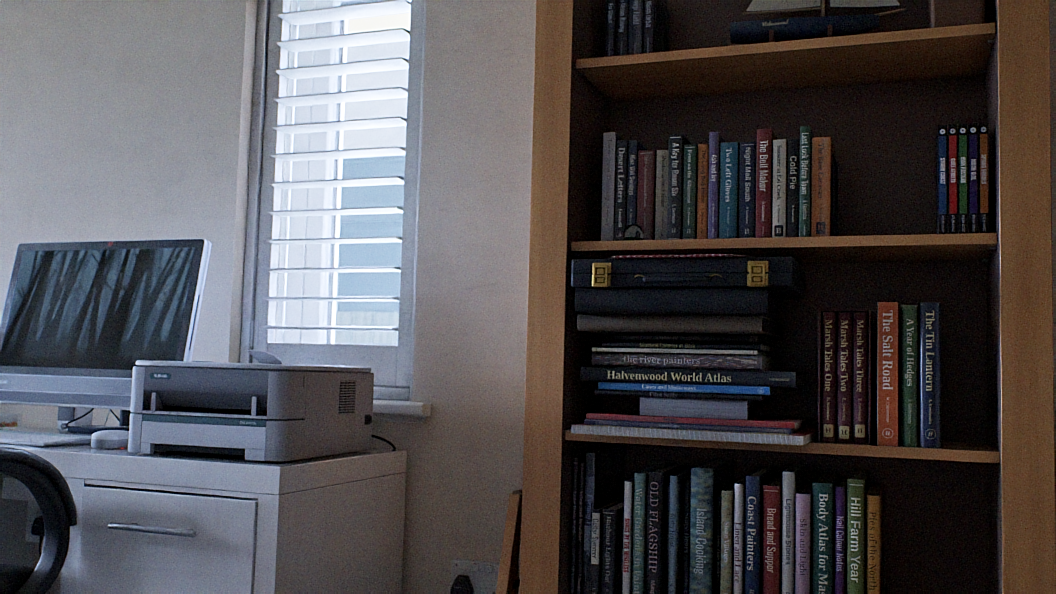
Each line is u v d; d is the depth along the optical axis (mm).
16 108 2773
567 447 1857
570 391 1874
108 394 2225
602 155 2074
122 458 1906
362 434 2133
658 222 1871
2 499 2502
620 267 1744
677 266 1710
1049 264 1566
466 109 2279
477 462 2198
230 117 2512
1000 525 1584
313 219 2664
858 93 1948
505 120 2242
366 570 2067
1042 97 1589
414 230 2362
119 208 2614
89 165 2663
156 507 1864
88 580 1906
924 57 1775
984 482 1814
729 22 2051
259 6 2560
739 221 1788
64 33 2733
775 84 1963
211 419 1882
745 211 1785
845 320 1707
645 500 1791
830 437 1700
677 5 2093
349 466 2003
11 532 2527
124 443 2065
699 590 1739
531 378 1856
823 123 1967
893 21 1936
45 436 2153
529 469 1843
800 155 1751
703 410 1772
